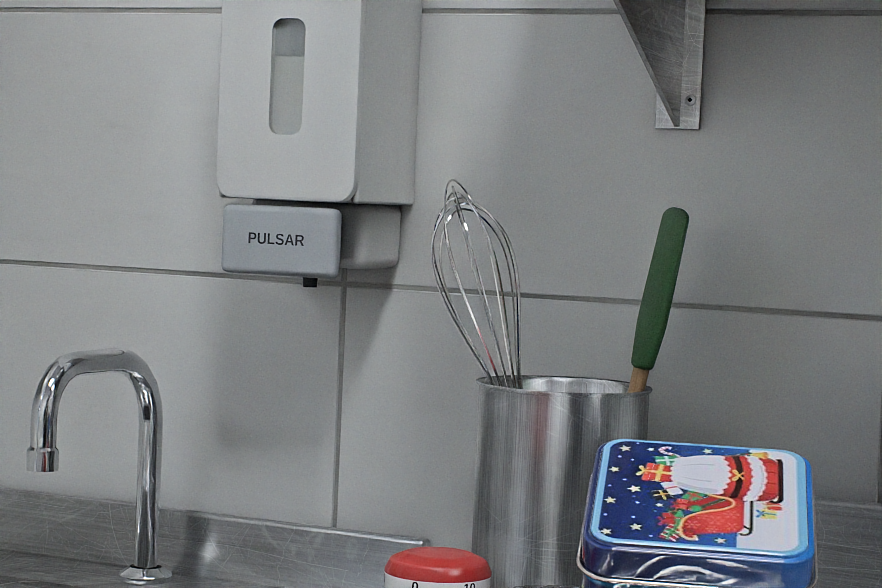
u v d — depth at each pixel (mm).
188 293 1514
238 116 1378
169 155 1517
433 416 1433
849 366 1309
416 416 1439
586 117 1379
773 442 1332
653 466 1069
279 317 1482
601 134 1375
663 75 1310
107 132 1540
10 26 1574
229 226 1376
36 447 1340
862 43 1300
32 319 1573
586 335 1384
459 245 1421
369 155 1361
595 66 1376
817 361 1318
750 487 1048
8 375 1584
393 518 1448
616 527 1013
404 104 1408
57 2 1555
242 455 1498
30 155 1569
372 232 1391
